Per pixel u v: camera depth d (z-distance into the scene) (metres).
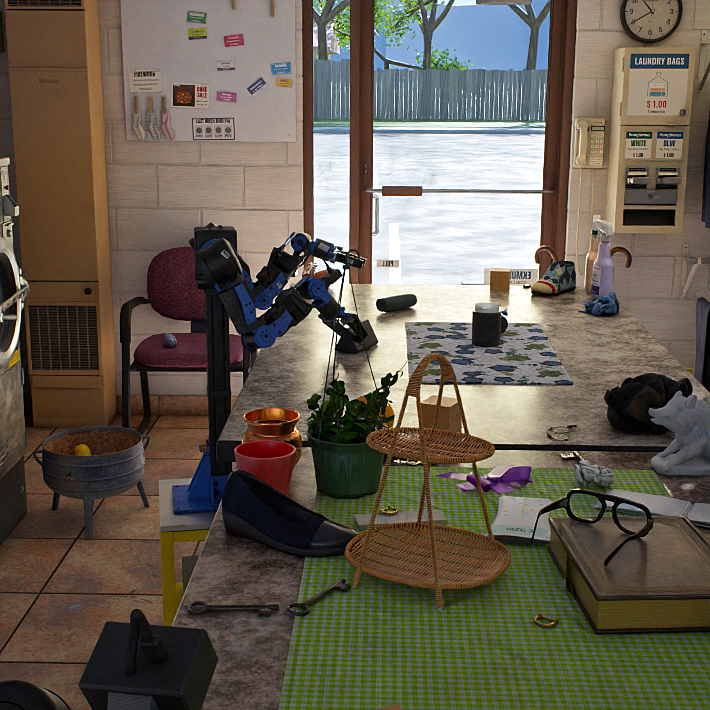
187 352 5.006
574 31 5.245
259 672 1.476
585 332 3.395
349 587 1.705
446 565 1.742
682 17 5.174
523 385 2.817
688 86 5.000
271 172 5.390
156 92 5.306
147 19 5.231
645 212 5.304
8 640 3.437
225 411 3.184
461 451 1.716
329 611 1.640
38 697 0.539
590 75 5.245
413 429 1.795
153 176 5.411
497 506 2.038
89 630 3.495
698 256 5.426
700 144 5.302
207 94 5.300
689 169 5.329
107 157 5.396
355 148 5.397
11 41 5.040
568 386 2.810
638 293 5.472
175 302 5.385
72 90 5.081
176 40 5.249
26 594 3.732
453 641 1.555
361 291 4.013
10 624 3.531
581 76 5.250
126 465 4.201
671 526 1.805
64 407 5.436
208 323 3.109
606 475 2.111
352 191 5.444
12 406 4.179
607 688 1.439
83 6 4.996
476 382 2.829
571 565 1.711
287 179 5.395
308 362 3.030
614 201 5.161
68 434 4.426
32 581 3.827
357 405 2.125
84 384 5.398
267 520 1.854
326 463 2.056
